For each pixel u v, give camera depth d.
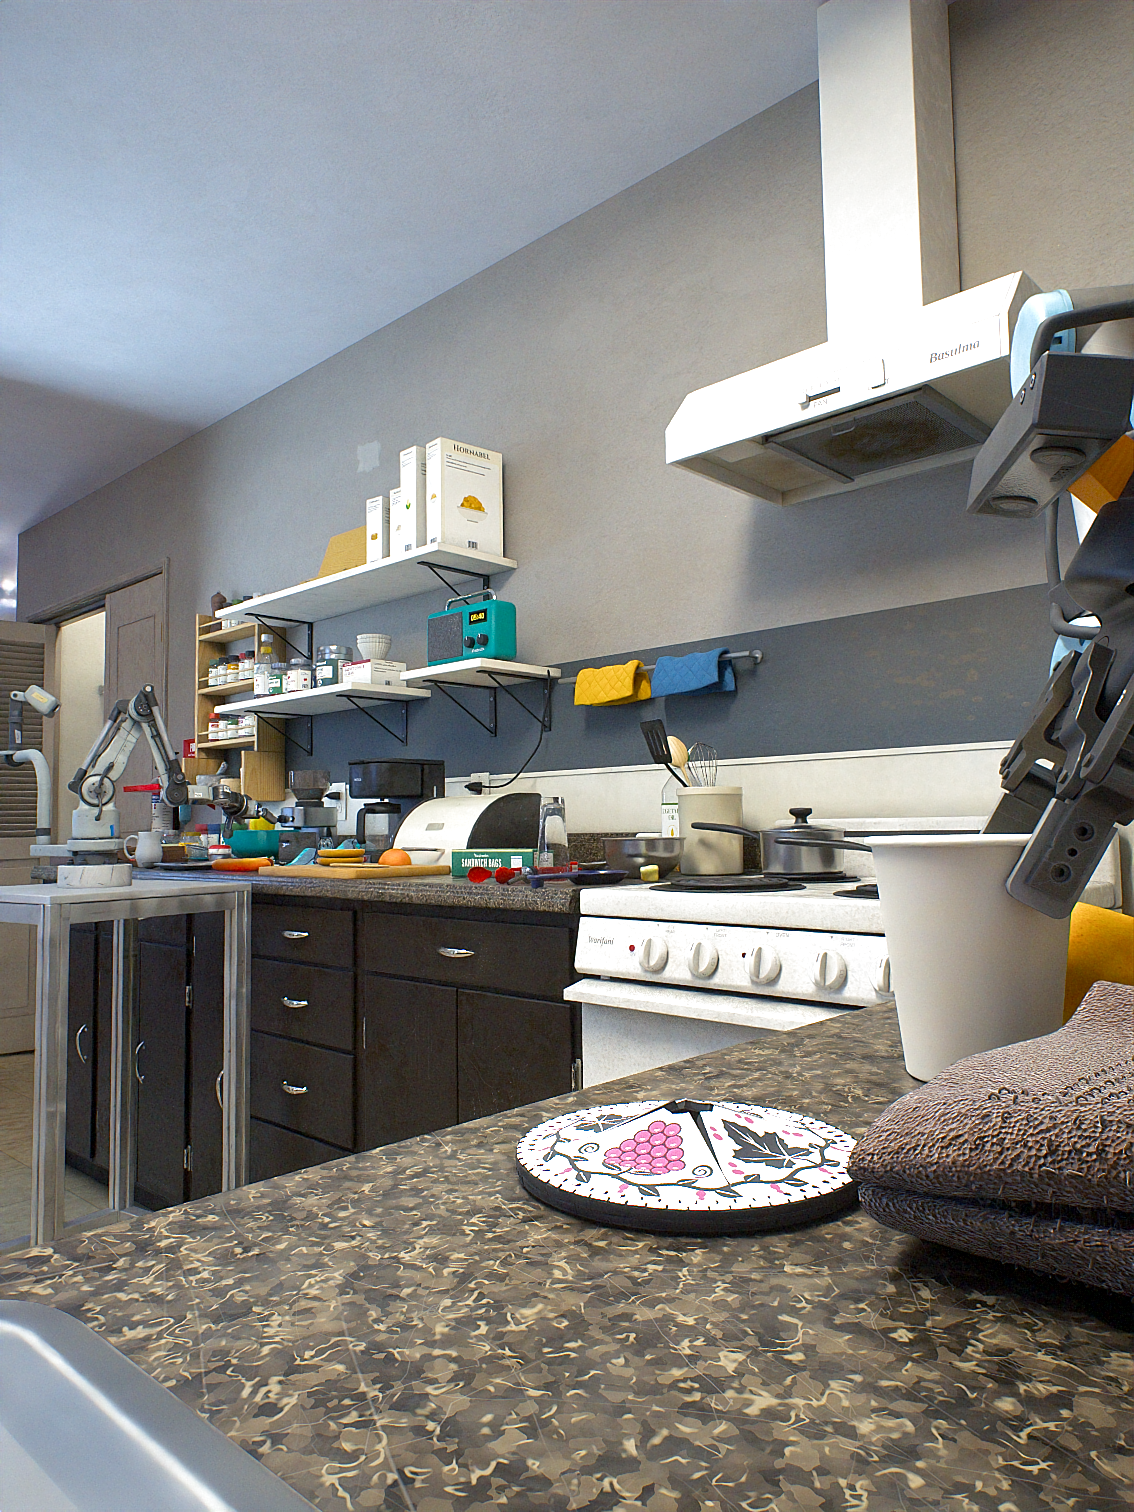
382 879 2.037
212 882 2.283
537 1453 0.163
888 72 1.815
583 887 1.671
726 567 2.216
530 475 2.649
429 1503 0.151
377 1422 0.172
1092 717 0.363
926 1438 0.165
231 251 2.706
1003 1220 0.210
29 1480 0.153
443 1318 0.208
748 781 2.155
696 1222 0.247
